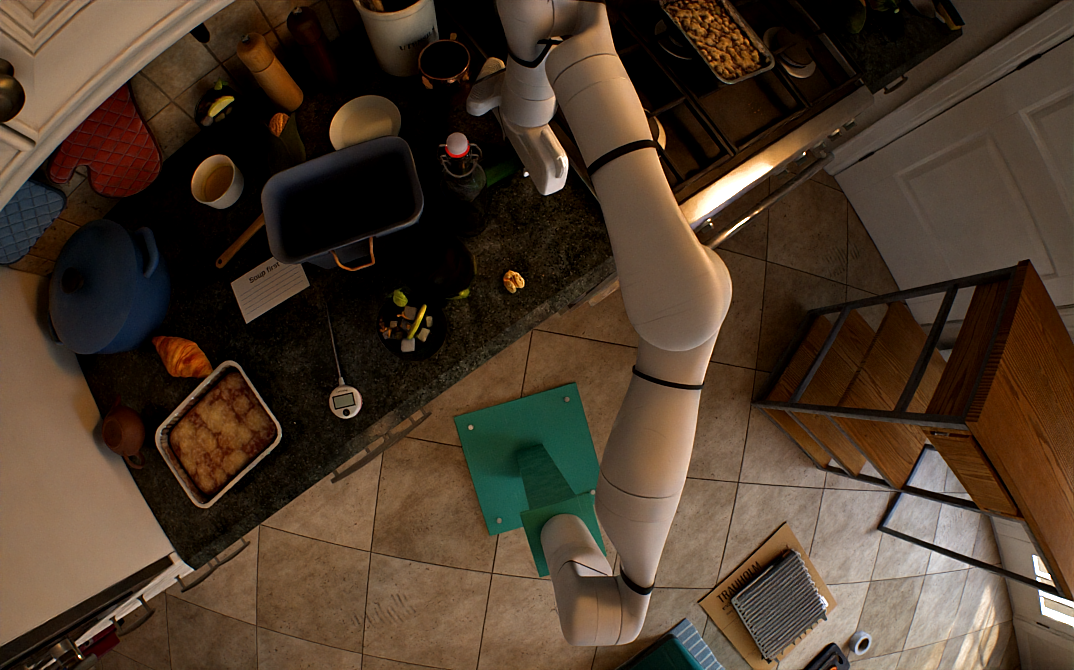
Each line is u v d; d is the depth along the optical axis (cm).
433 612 148.3
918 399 124.4
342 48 67.3
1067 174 83.3
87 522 44.4
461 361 66.3
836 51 79.1
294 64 65.9
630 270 35.8
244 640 138.0
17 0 11.5
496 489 153.0
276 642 139.8
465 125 68.8
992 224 118.9
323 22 61.5
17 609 26.8
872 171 157.6
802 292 173.0
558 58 35.2
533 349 158.9
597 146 35.6
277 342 63.2
